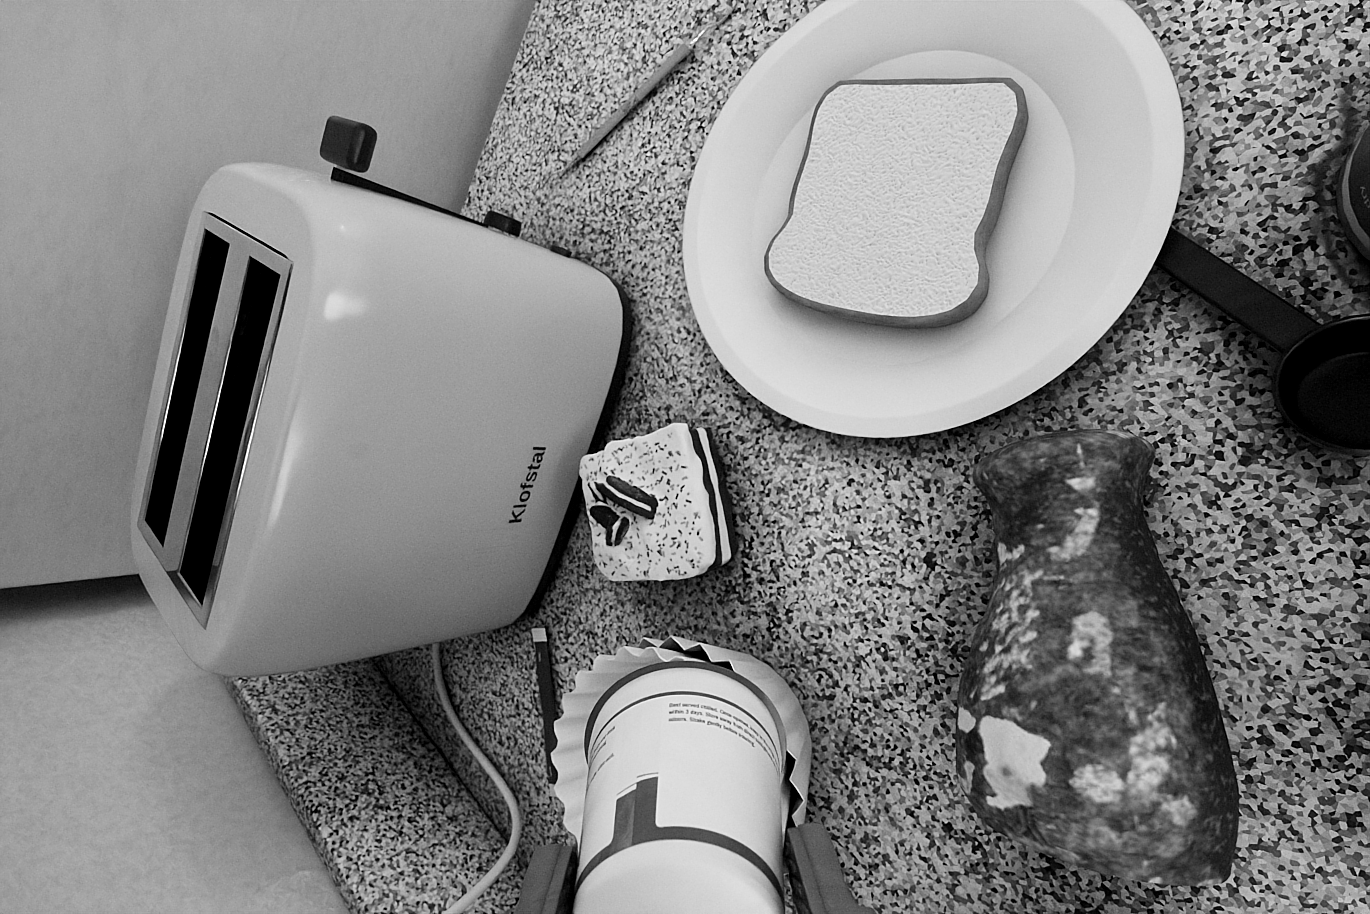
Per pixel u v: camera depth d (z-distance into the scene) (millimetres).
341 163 295
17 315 375
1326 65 228
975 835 284
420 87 477
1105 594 207
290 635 297
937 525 299
